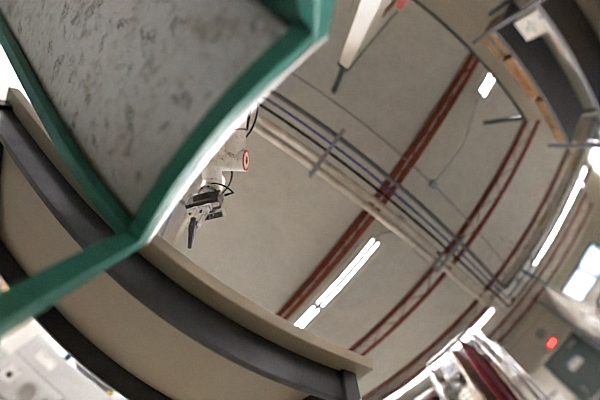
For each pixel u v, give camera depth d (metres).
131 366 0.398
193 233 0.547
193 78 0.213
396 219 2.309
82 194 0.297
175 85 0.214
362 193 2.253
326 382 0.325
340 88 2.422
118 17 0.186
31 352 0.581
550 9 0.530
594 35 0.523
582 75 0.609
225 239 2.830
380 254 2.865
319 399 0.359
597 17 0.455
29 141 0.255
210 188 0.713
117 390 0.339
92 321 0.368
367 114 2.486
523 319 3.139
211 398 0.409
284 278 2.945
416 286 2.947
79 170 0.210
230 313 0.339
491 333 3.305
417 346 3.286
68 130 0.220
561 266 3.016
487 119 2.443
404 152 2.577
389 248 2.847
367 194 2.252
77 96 0.210
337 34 2.265
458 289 3.021
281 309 3.023
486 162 2.577
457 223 2.773
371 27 1.080
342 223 2.773
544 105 1.053
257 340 0.334
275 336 0.349
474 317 3.181
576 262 2.779
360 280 2.950
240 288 2.991
